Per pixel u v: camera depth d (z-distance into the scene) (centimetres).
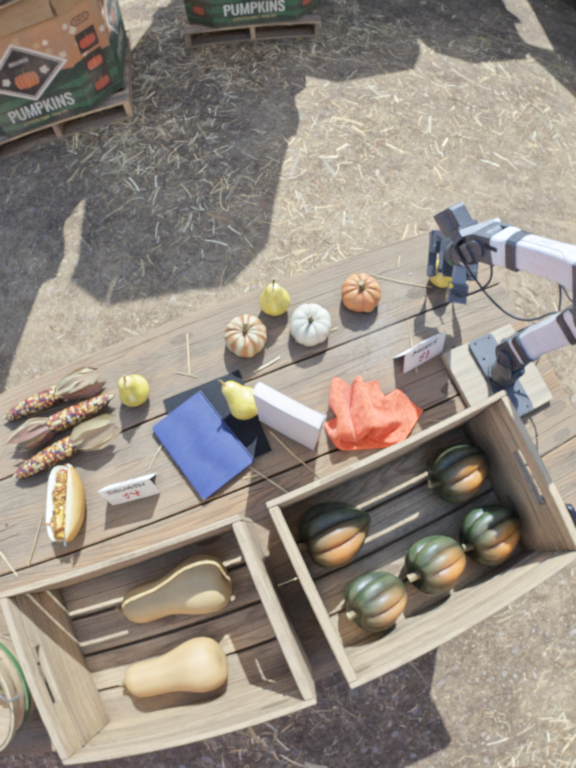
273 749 141.2
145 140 245.0
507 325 100.7
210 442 91.5
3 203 231.6
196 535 66.1
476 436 87.4
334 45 281.7
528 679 148.2
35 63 193.7
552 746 135.6
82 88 221.1
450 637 60.3
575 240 221.4
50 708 56.4
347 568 83.3
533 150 245.9
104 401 92.7
